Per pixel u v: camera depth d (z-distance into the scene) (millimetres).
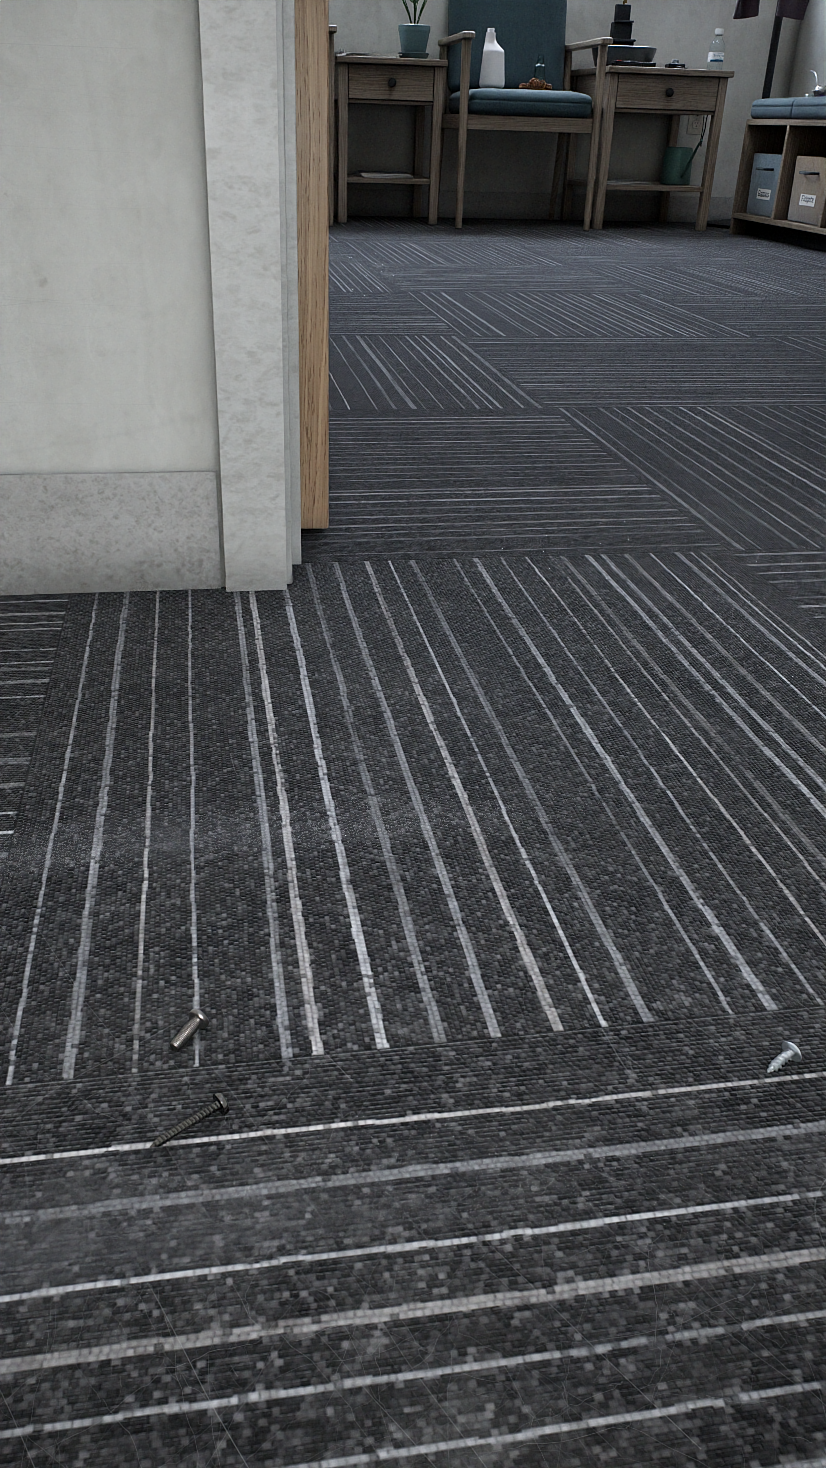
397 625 894
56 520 903
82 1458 334
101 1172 424
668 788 684
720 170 4900
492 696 788
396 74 4175
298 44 881
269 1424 344
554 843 628
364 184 4698
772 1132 451
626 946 551
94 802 652
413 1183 424
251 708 761
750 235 4411
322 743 721
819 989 527
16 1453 335
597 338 2146
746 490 1261
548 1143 443
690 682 817
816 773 706
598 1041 493
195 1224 406
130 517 911
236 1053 480
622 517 1160
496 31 4391
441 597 949
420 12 4167
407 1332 372
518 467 1318
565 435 1462
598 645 871
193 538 928
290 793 667
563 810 659
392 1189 421
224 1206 413
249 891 581
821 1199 423
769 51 4515
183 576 943
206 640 858
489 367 1857
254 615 903
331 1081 468
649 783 689
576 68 4618
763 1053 489
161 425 884
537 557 1045
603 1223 411
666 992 522
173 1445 338
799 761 718
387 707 768
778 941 557
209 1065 474
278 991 515
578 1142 443
